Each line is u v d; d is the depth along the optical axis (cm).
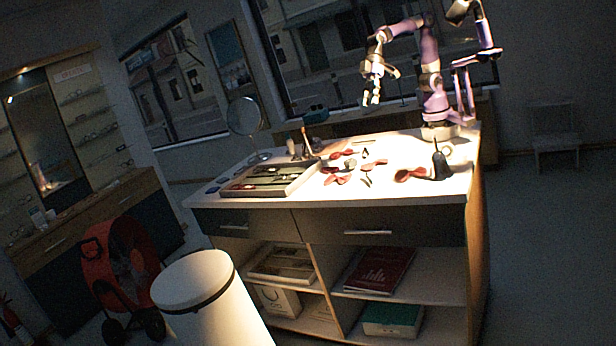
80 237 233.7
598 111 211.1
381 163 120.8
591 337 97.6
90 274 181.5
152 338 183.0
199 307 110.0
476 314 112.0
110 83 297.8
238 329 119.2
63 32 255.4
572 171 210.2
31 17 227.7
